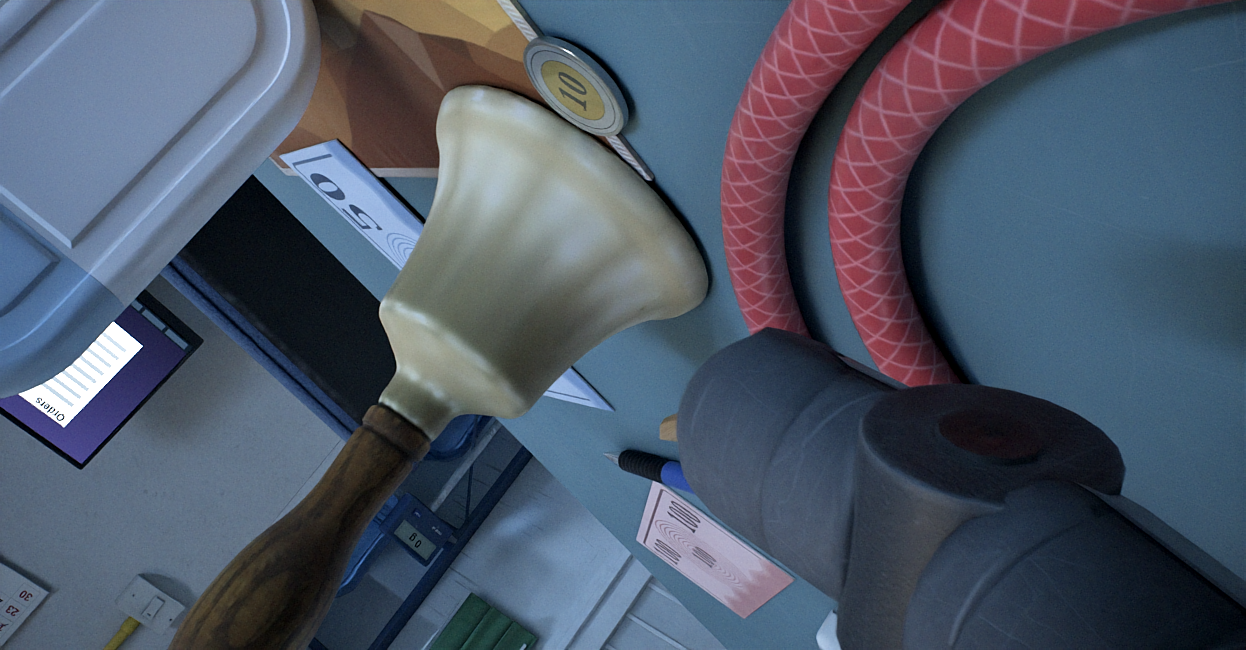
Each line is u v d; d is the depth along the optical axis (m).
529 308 0.257
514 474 4.092
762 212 0.210
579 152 0.248
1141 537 0.068
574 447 0.531
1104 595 0.064
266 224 1.119
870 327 0.215
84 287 0.253
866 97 0.163
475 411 0.270
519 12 0.226
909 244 0.208
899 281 0.207
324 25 0.297
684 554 0.566
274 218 1.125
